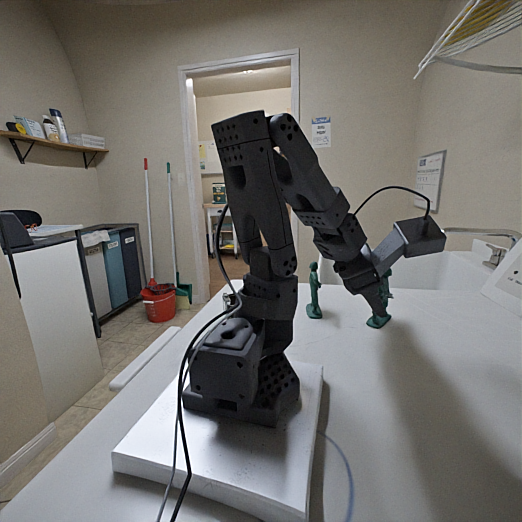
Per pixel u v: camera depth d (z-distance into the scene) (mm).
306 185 263
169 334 413
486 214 1078
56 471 228
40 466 1274
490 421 258
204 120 4350
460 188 1284
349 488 199
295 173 256
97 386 1670
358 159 2138
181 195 2561
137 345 2105
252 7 2042
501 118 1087
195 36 2176
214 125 235
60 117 2233
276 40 2052
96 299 2274
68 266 1476
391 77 1948
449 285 1079
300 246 2425
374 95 1998
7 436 1222
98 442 241
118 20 2293
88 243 2111
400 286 1188
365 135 2083
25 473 1269
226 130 225
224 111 4243
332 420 254
